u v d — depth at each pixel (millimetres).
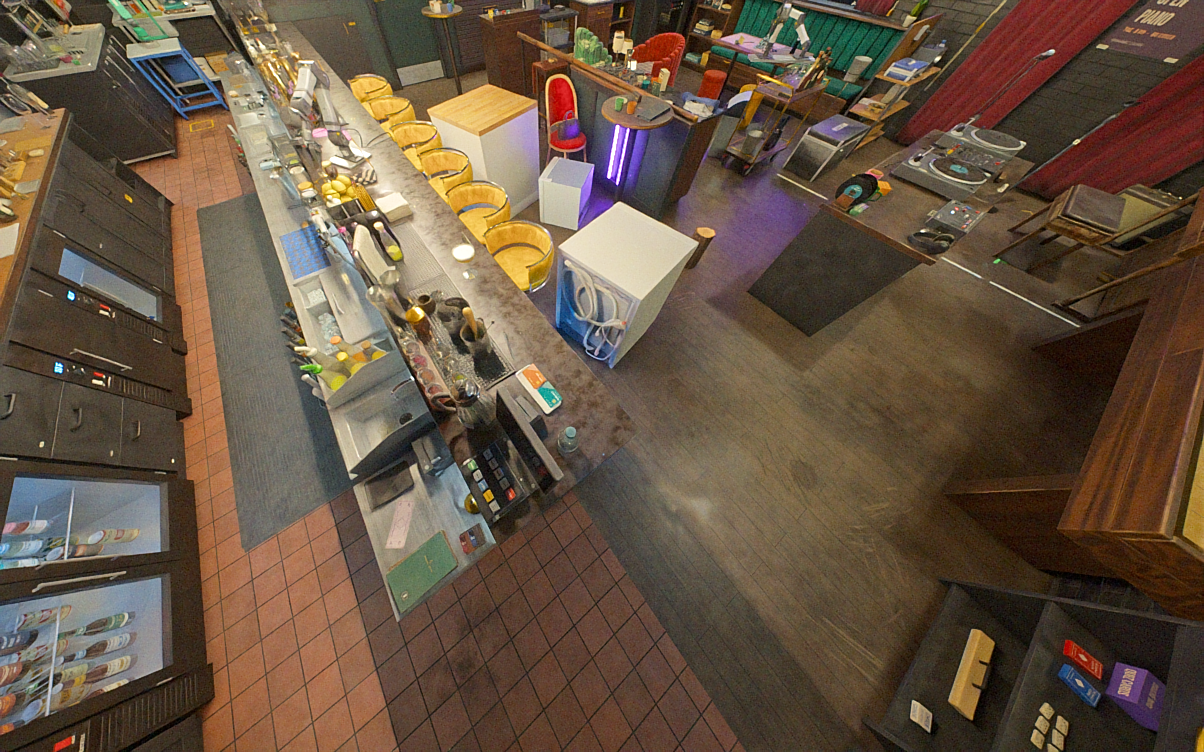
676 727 1330
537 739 1308
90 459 1422
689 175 3072
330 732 1313
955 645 1422
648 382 2216
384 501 1103
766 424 2057
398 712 1346
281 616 1512
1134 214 2912
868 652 1464
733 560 1652
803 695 1386
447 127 2508
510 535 810
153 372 1953
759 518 1760
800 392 2185
